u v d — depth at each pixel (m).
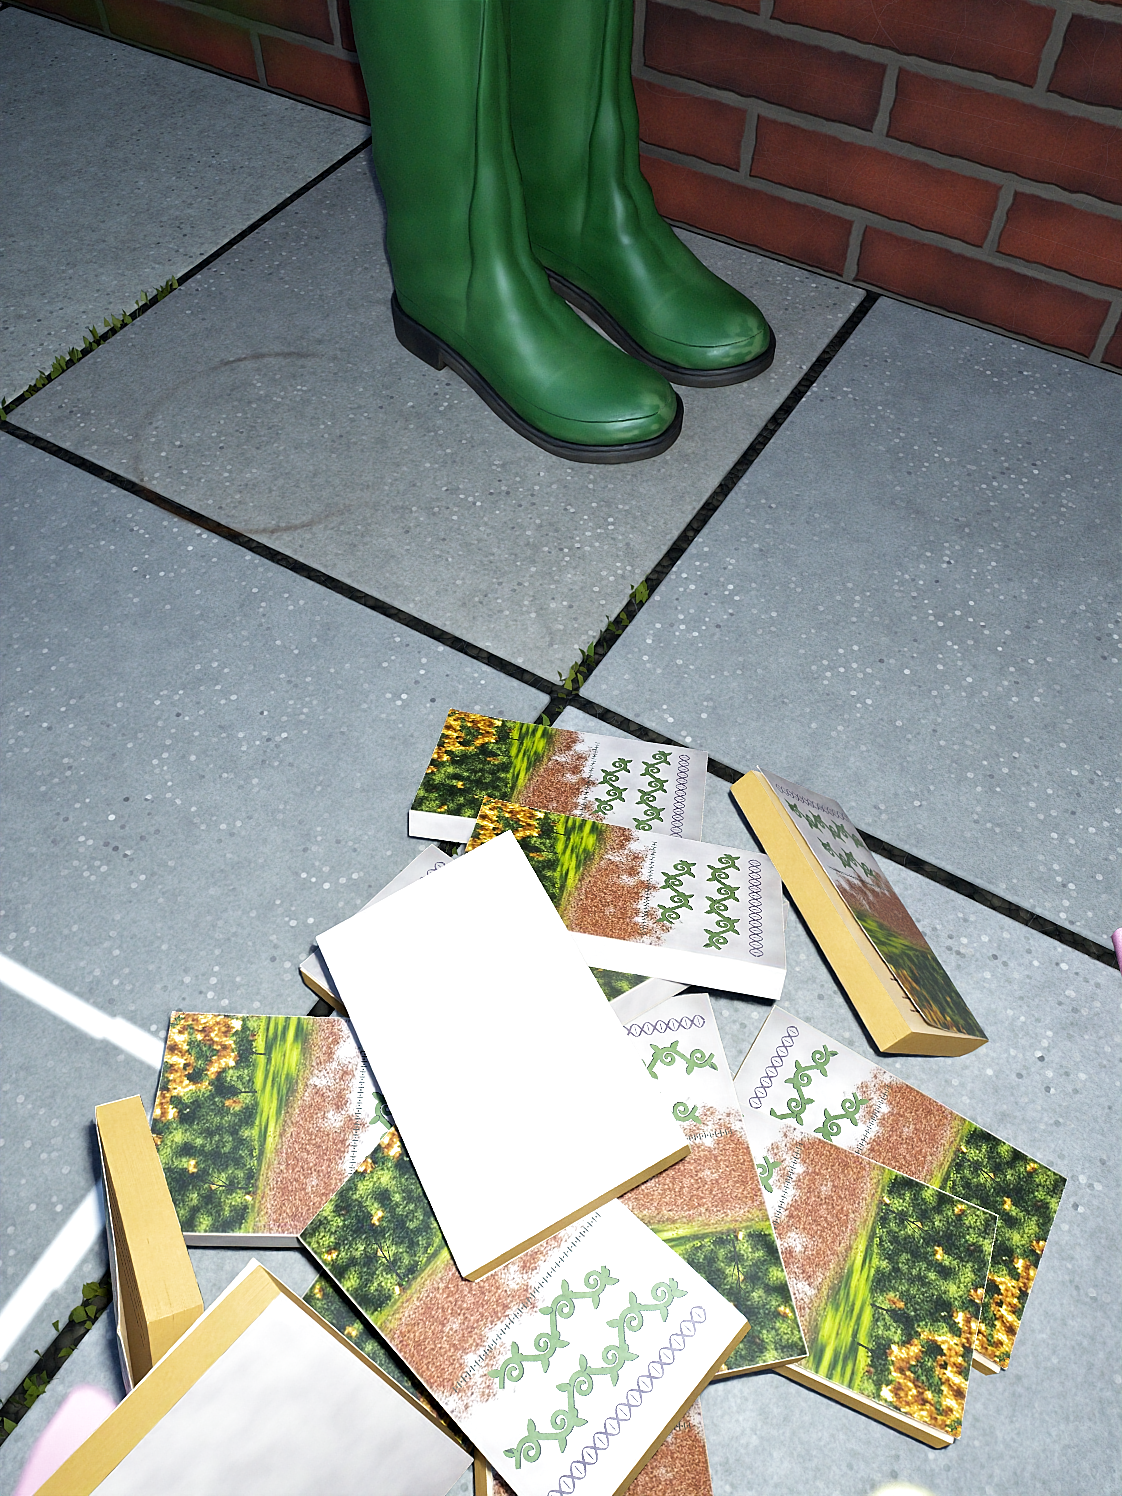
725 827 0.762
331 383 1.017
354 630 0.856
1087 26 0.864
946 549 0.905
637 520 0.923
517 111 0.966
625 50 0.915
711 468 0.957
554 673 0.835
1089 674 0.835
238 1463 0.438
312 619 0.862
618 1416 0.467
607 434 0.938
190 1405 0.415
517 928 0.558
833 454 0.966
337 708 0.816
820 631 0.857
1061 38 0.878
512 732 0.776
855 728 0.807
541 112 0.953
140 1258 0.443
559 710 0.818
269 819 0.764
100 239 1.142
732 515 0.925
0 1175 0.635
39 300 1.085
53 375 1.024
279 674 0.833
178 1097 0.589
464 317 0.968
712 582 0.884
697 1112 0.577
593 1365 0.478
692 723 0.809
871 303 1.090
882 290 1.096
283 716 0.812
